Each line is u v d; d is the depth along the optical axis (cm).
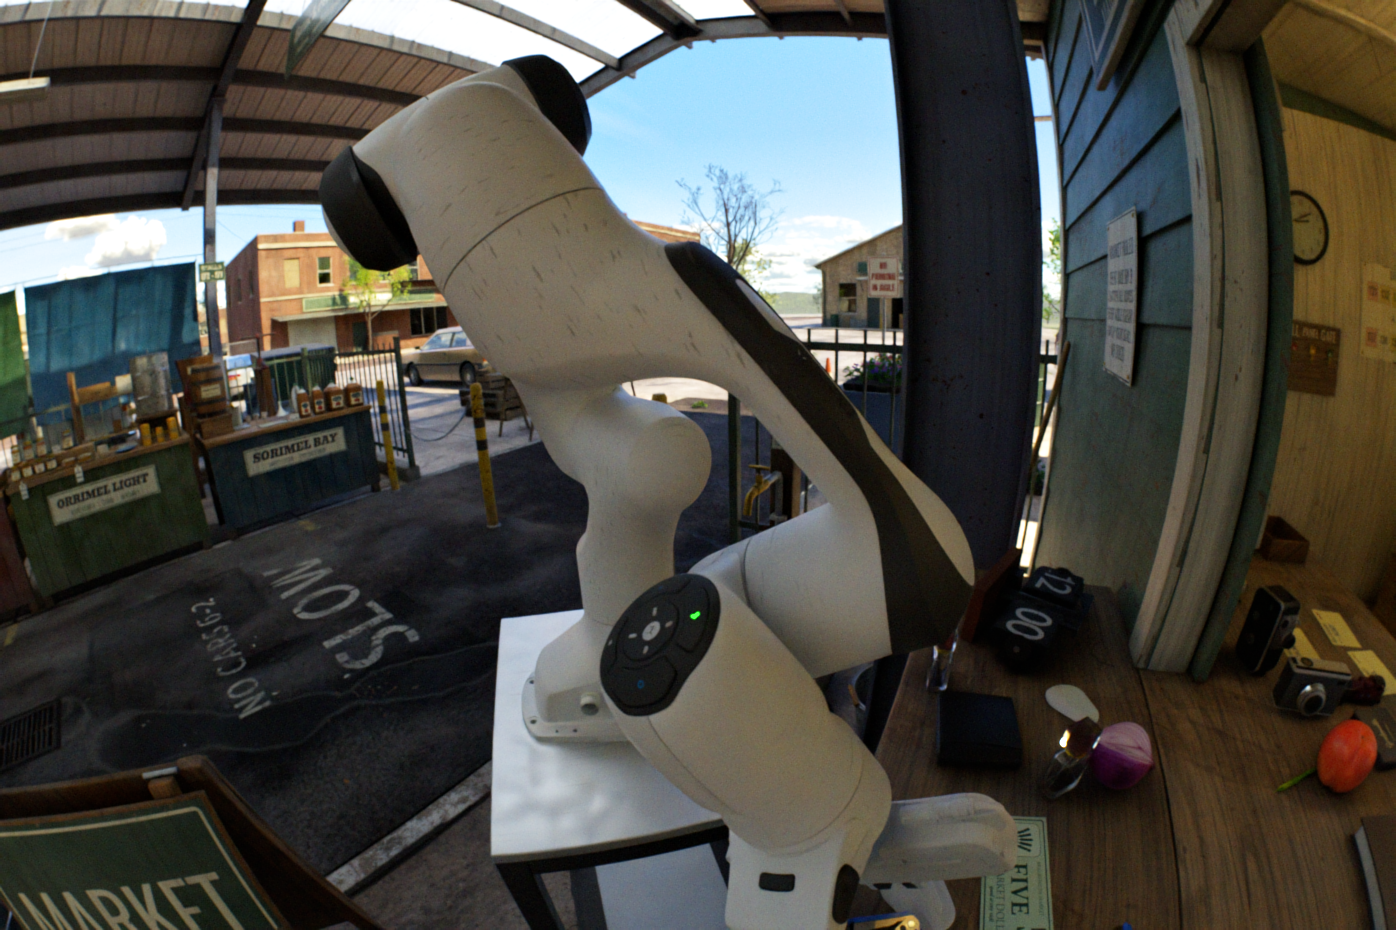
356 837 106.3
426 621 226.6
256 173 612.3
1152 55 45.0
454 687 181.8
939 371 99.4
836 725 24.0
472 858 108.2
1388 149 51.1
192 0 242.2
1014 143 80.2
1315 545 100.9
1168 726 39.9
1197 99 33.9
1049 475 159.9
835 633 25.1
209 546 281.3
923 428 103.7
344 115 583.0
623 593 54.3
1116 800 33.6
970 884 30.3
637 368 24.5
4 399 231.9
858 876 20.4
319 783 122.5
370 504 383.7
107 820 25.5
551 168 23.3
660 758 19.9
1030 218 82.7
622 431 46.4
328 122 580.8
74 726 96.9
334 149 658.6
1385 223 62.0
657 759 20.1
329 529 330.8
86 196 384.0
